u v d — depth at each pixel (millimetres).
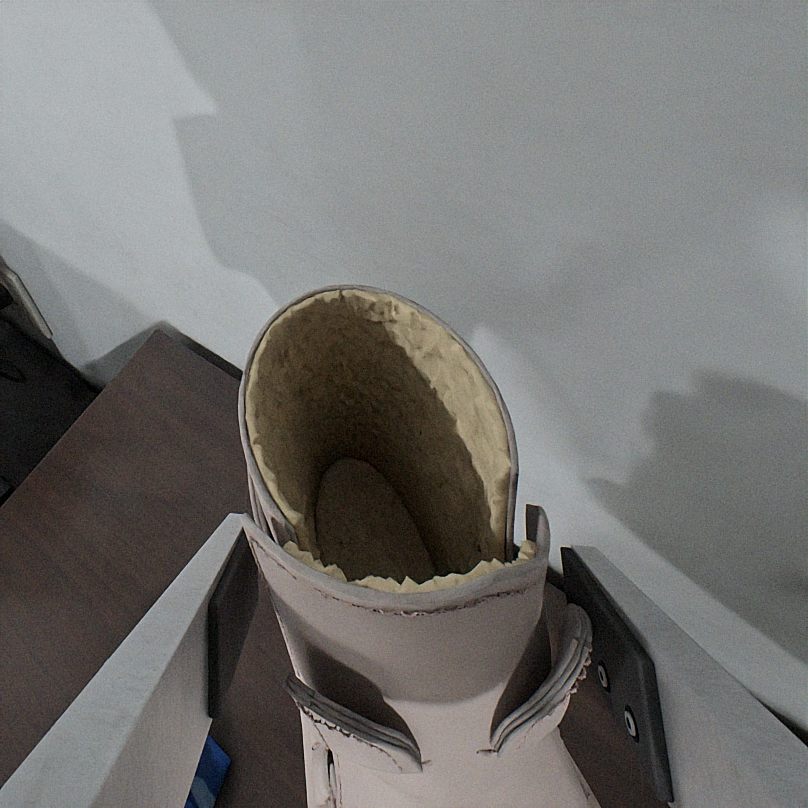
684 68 109
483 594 72
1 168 408
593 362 168
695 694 65
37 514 293
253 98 192
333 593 75
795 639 186
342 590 74
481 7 126
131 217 316
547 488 223
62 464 311
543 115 132
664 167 122
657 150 121
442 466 128
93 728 61
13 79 303
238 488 291
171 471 302
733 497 166
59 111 291
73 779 54
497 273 171
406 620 74
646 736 73
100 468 307
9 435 632
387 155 170
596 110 124
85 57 243
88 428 325
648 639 76
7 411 655
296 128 187
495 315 182
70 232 398
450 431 122
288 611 93
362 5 144
